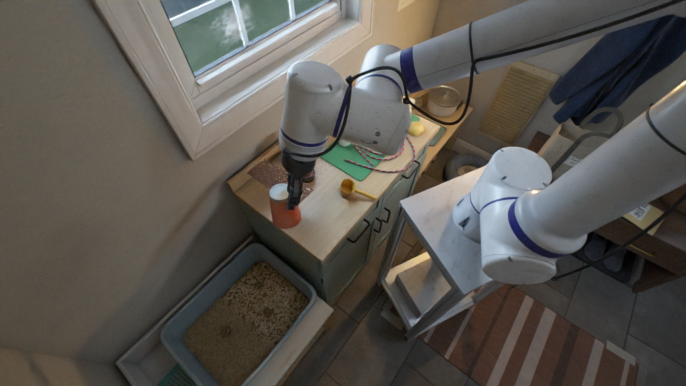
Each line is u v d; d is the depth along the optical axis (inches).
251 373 46.75
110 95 26.88
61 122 25.06
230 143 41.52
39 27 21.18
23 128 23.33
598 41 55.61
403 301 64.49
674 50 50.24
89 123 26.72
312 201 44.84
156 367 49.09
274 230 46.37
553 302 70.40
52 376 33.43
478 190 35.49
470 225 38.41
